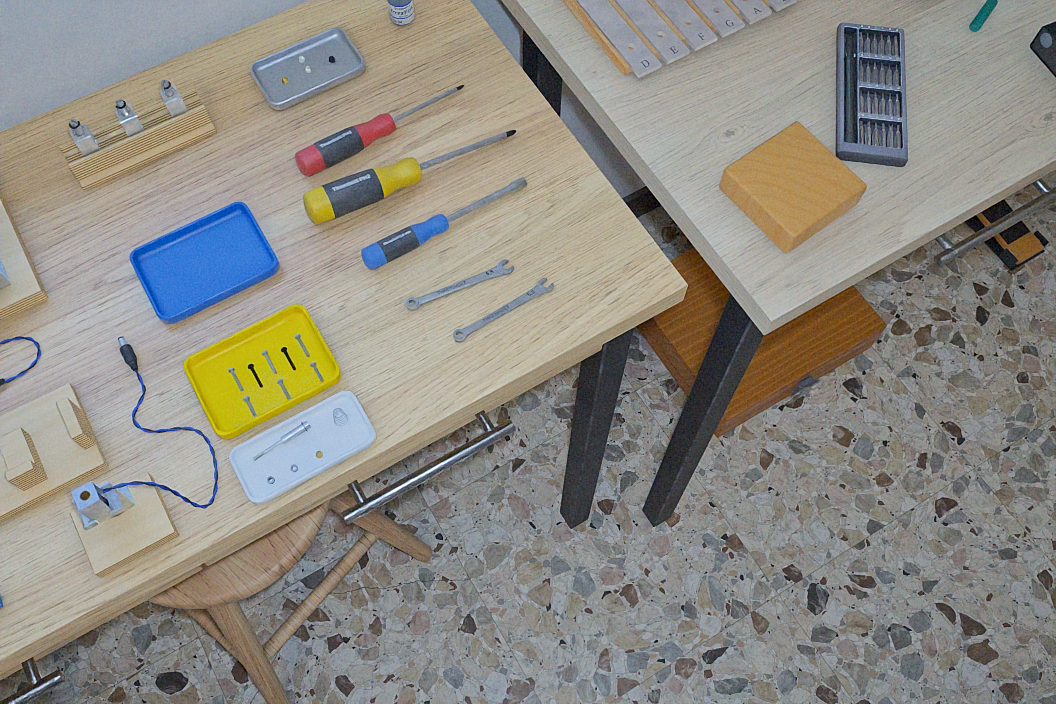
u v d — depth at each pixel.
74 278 0.856
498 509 1.590
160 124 0.891
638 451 1.632
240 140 0.919
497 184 0.897
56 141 0.918
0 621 0.731
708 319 1.633
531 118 0.929
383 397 0.807
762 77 0.950
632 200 1.759
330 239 0.872
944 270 1.779
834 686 1.472
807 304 0.854
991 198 0.896
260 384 0.806
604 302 0.845
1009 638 1.502
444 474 1.615
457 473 1.616
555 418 1.657
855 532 1.573
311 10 0.987
